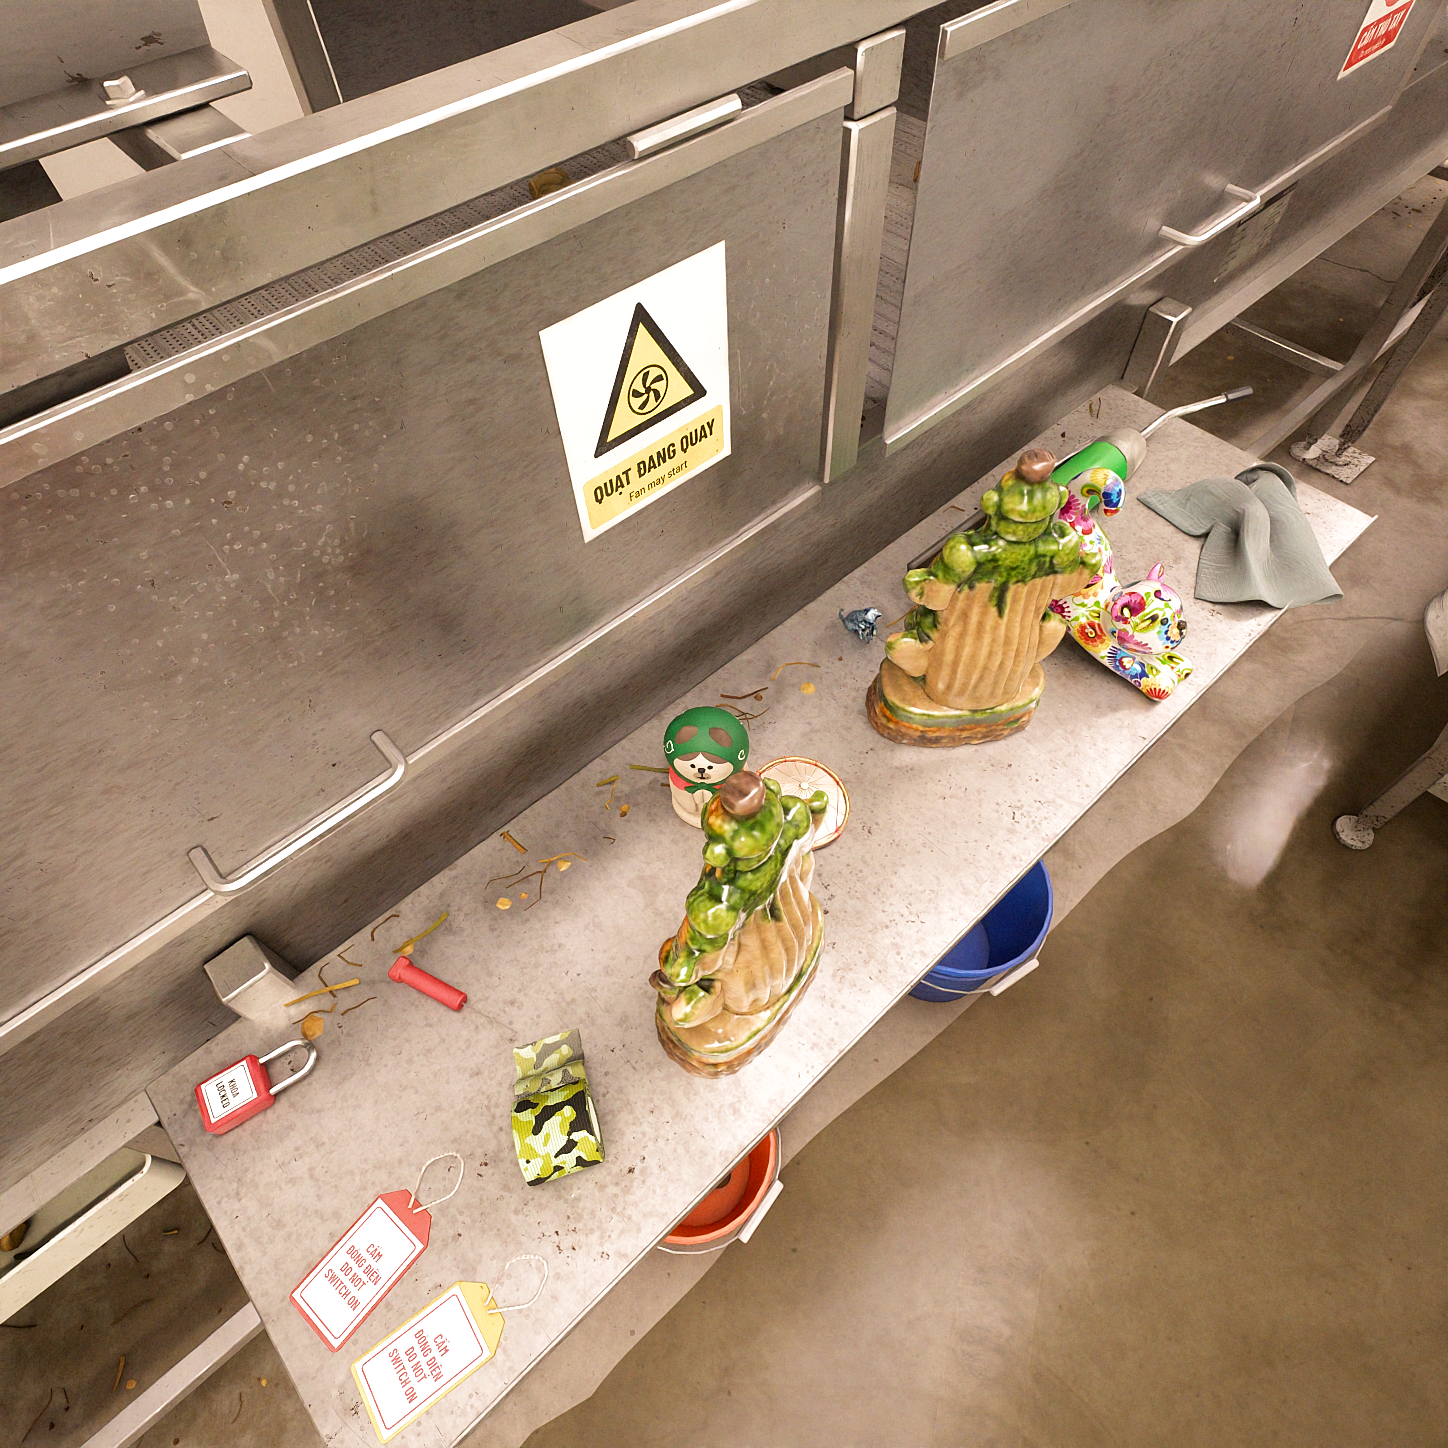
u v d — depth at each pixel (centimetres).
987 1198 137.5
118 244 32.7
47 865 46.0
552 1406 124.4
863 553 99.3
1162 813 173.9
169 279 34.5
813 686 84.7
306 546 44.8
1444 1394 122.9
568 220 43.0
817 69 53.4
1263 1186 137.6
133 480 37.3
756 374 60.2
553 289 45.5
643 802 78.2
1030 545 64.5
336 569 46.9
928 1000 153.8
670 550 65.8
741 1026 62.7
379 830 71.1
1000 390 97.7
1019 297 77.7
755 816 46.9
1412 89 127.5
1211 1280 130.9
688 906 50.4
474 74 39.4
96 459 35.9
